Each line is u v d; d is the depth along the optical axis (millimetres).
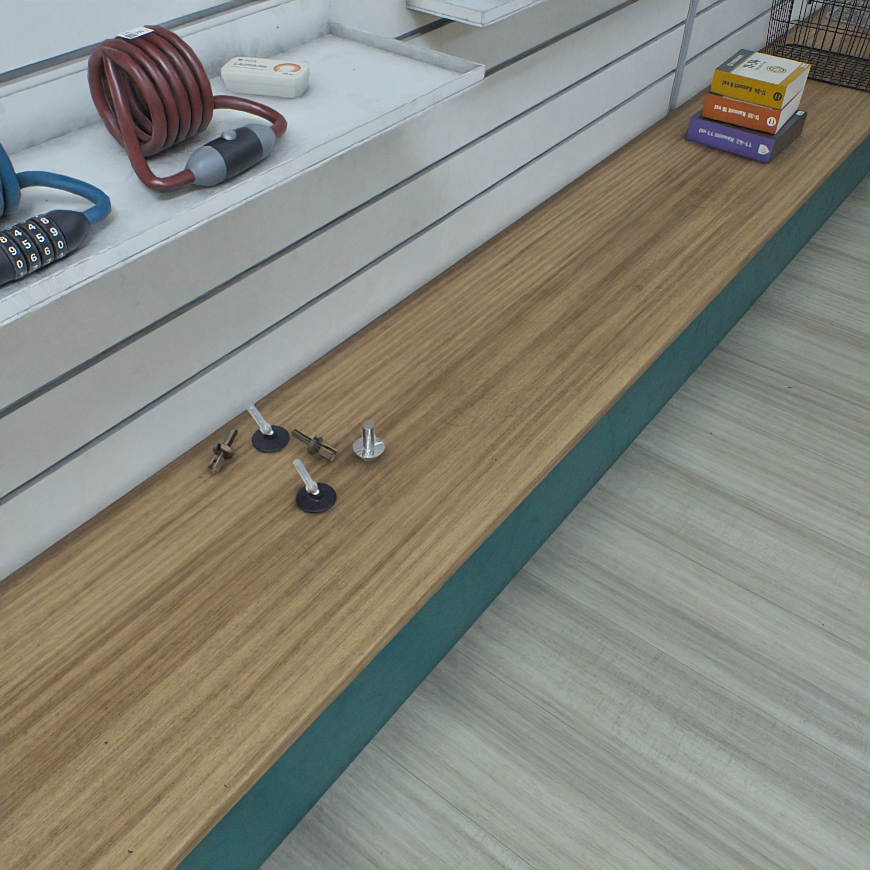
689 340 1577
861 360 1759
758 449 1559
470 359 1256
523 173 1504
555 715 1167
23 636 898
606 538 1399
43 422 902
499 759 1120
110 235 650
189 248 960
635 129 1813
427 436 1133
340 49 951
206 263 991
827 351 1780
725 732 1152
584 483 1426
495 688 1195
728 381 1702
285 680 865
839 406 1651
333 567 971
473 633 1261
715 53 1994
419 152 1230
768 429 1600
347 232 1177
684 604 1305
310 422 1150
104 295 894
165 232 644
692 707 1179
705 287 1407
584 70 1520
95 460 985
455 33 1178
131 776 790
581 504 1453
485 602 1273
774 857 1034
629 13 1563
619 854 1034
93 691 853
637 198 1629
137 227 659
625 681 1207
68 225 610
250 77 840
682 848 1040
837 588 1332
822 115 1932
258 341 1125
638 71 1701
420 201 1286
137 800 774
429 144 1241
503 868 1020
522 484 1072
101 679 863
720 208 1605
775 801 1085
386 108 834
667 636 1262
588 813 1070
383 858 1026
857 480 1505
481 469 1090
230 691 855
